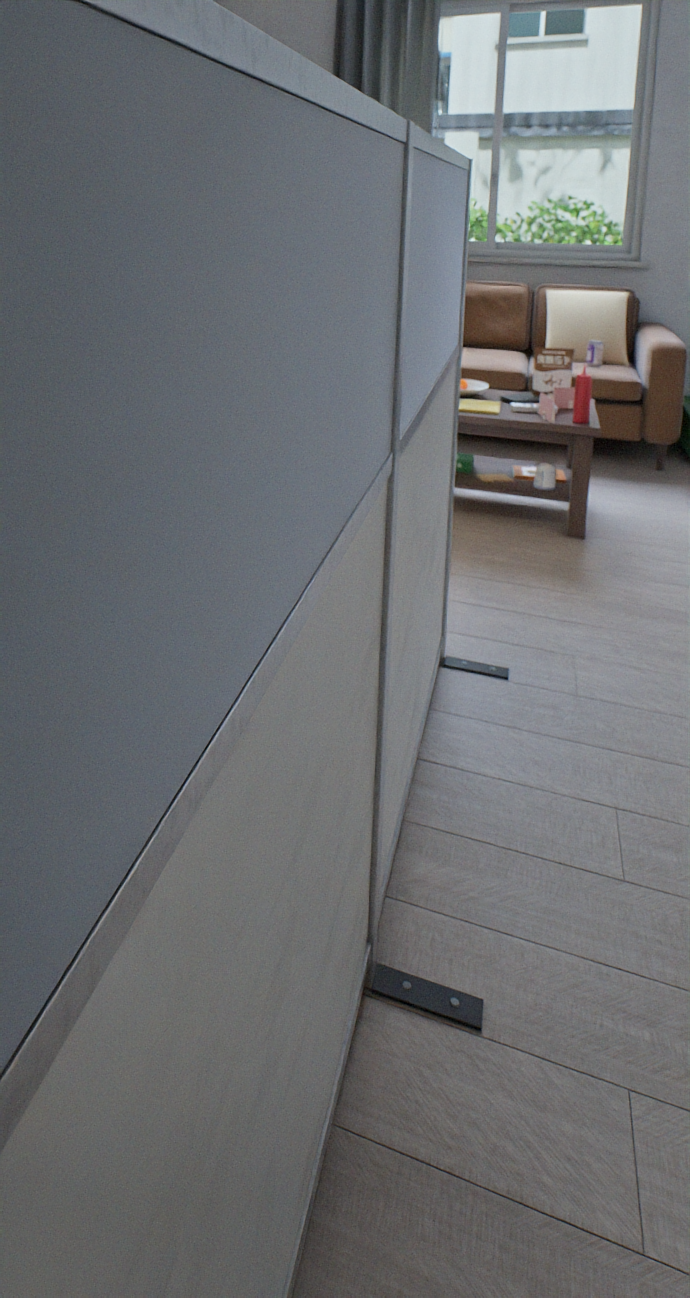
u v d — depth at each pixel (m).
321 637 0.836
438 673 2.154
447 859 1.543
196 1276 0.589
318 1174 0.984
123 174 0.377
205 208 0.471
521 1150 1.069
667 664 2.207
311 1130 0.953
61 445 0.342
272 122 0.574
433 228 1.451
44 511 0.333
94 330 0.361
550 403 3.017
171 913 0.499
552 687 2.097
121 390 0.389
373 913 1.268
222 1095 0.620
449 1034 1.217
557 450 4.124
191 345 0.464
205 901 0.556
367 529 1.044
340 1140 1.078
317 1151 0.994
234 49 0.492
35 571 0.329
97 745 0.389
